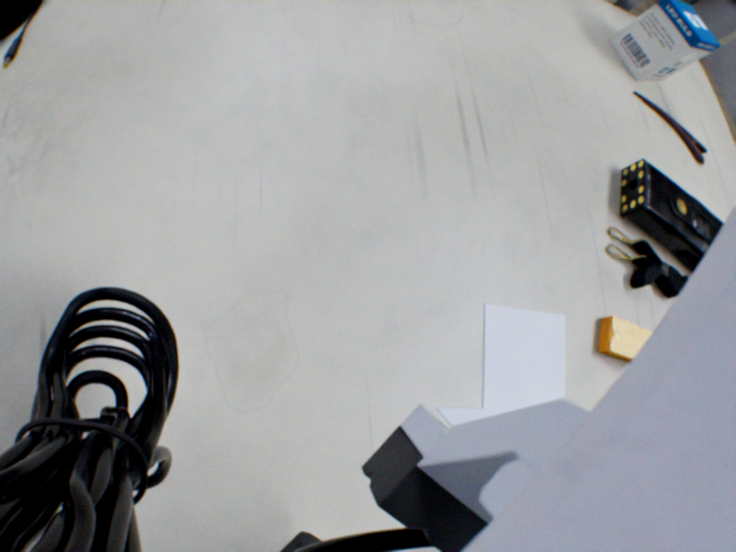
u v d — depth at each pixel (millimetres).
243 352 272
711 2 1399
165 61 254
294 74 282
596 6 385
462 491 64
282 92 280
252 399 273
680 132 395
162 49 252
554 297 334
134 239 252
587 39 371
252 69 273
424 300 305
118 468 81
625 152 369
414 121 307
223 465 267
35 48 215
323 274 286
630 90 382
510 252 325
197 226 264
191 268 263
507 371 319
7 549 51
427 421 72
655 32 320
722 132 441
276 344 278
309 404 282
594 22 379
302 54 284
